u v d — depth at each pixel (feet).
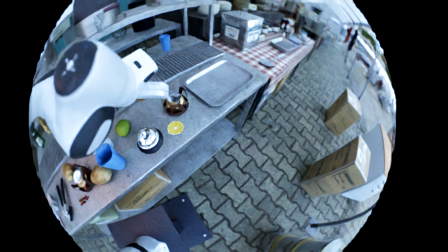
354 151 1.840
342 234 1.913
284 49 2.961
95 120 0.427
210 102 1.697
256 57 2.769
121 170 1.203
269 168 3.805
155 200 2.651
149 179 2.050
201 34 3.078
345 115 3.779
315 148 4.213
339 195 3.063
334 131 4.592
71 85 0.255
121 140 1.395
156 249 1.027
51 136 1.220
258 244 2.520
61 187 0.789
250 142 4.272
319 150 4.158
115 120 1.539
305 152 4.113
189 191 3.359
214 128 3.816
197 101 1.772
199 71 2.039
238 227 2.844
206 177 3.609
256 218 2.979
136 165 1.257
